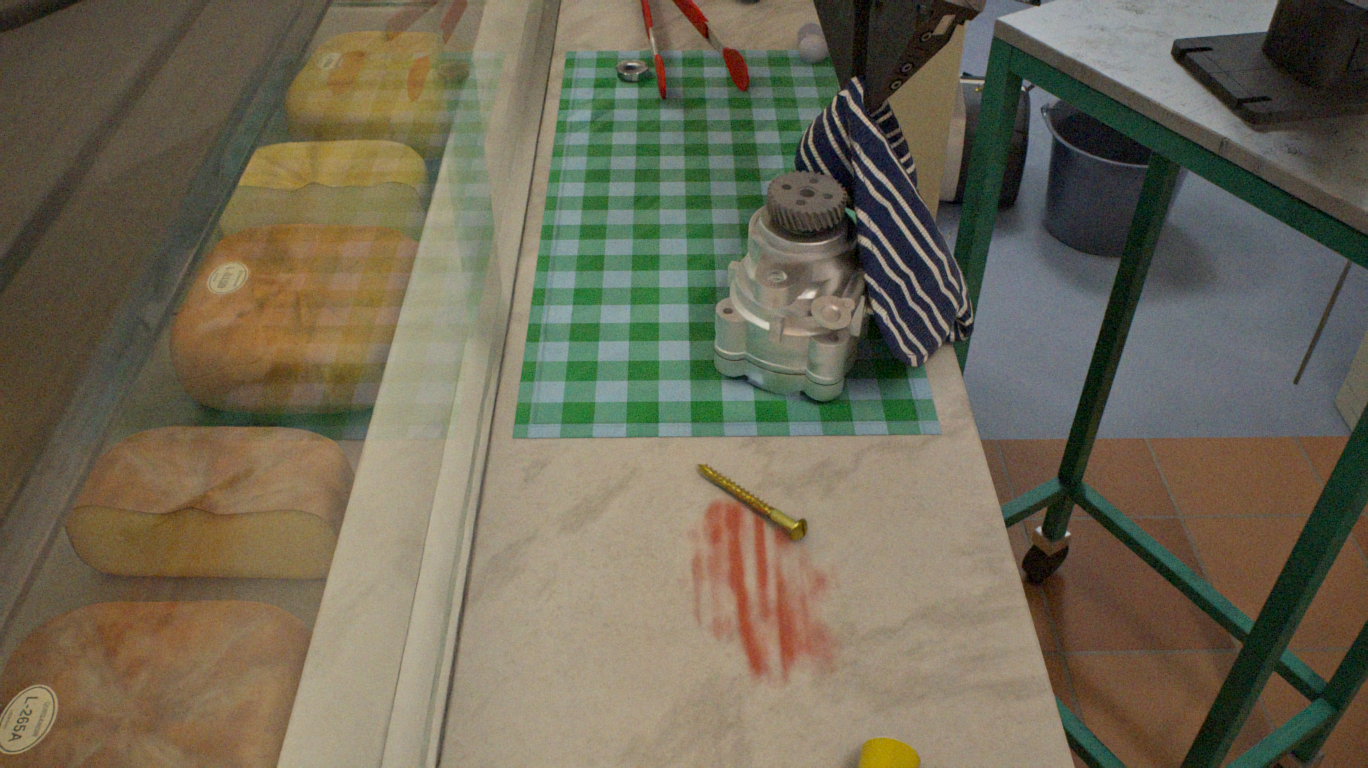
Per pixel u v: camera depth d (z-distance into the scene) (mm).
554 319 726
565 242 788
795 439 646
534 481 622
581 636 547
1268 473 1882
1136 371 2071
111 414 209
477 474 621
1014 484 1864
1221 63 930
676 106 931
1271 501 1836
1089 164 2211
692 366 692
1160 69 944
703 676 531
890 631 549
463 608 559
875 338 711
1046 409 1997
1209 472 1884
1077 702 1562
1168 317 2188
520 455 637
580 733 509
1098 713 1549
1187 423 1970
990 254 2341
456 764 497
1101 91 945
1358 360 1930
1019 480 1871
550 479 624
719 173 855
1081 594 1698
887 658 538
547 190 837
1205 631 1648
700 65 985
